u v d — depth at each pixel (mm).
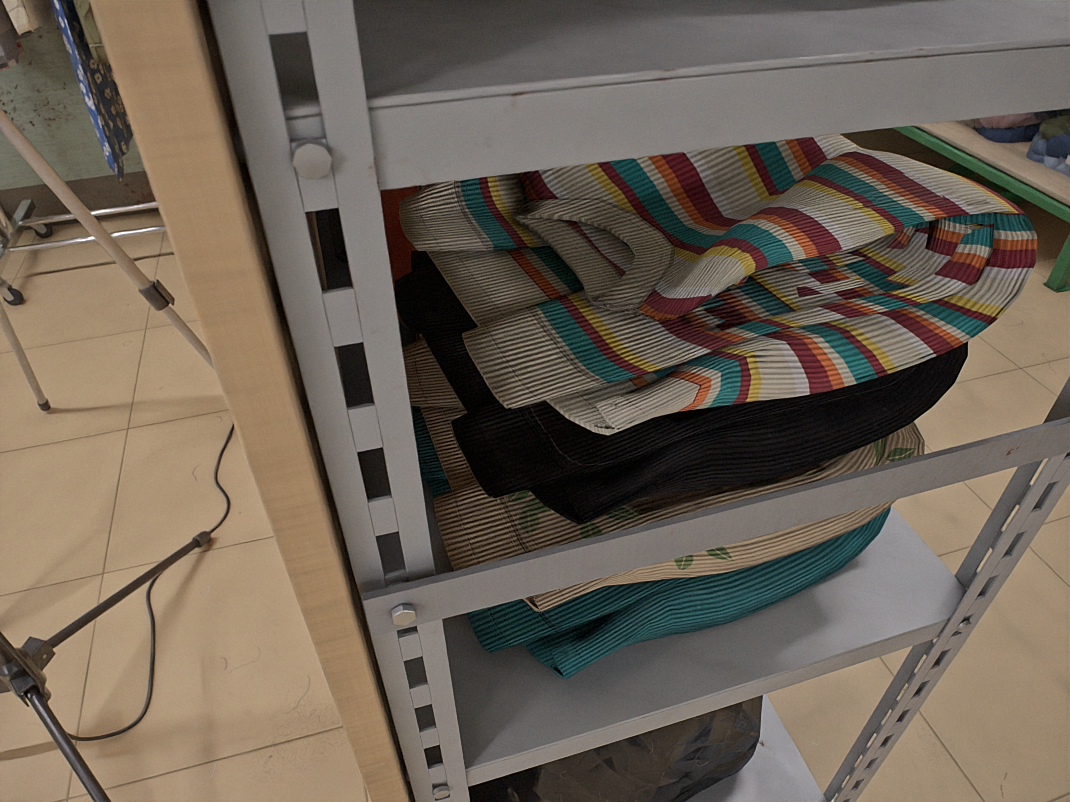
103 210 2159
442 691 411
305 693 1109
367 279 242
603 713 514
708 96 239
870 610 576
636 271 490
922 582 596
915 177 477
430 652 384
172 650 1165
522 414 506
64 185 1070
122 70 176
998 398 1632
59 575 1278
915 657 668
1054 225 2286
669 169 549
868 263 530
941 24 278
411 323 588
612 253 530
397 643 371
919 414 509
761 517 374
